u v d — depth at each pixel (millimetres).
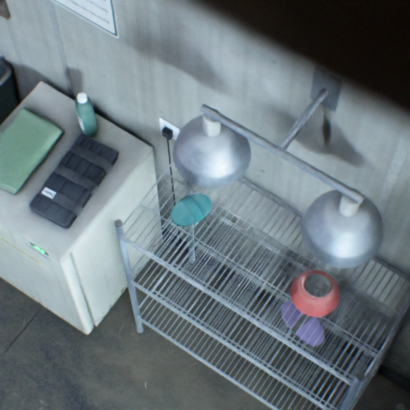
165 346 3862
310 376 3800
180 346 3670
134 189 3394
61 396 3776
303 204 3046
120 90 3197
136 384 3794
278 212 3206
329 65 173
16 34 3349
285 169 2931
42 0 3022
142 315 3923
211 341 3869
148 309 3934
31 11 3132
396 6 150
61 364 3835
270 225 3329
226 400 3761
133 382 3797
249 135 2395
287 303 3270
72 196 3194
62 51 3226
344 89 177
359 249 2423
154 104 3124
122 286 3886
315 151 2733
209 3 181
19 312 3936
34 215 3210
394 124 2392
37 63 3438
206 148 2499
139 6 2688
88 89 3349
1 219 3204
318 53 172
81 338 3882
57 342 3876
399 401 3753
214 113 2423
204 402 3758
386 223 2818
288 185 3004
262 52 2493
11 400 3773
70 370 3823
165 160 3433
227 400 3760
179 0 187
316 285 3505
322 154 2723
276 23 173
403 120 173
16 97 3835
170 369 3819
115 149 3321
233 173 2554
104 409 3751
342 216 2389
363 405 3747
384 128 2432
